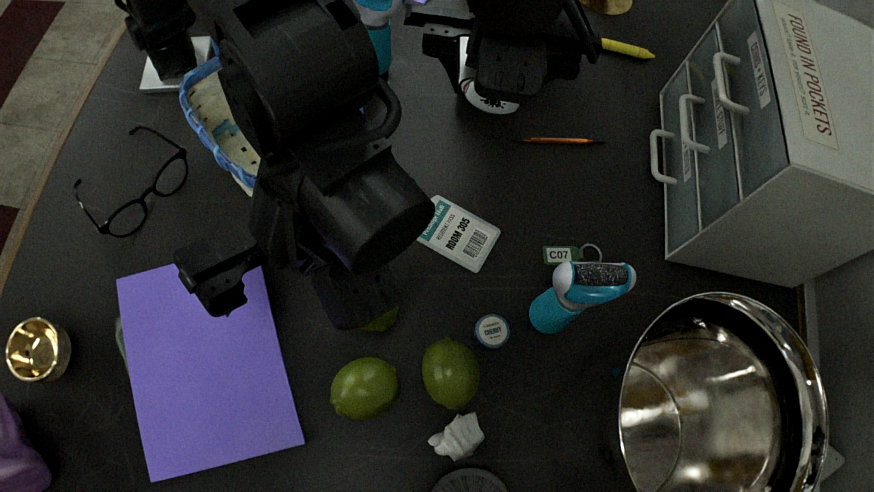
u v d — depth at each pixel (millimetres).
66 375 515
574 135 703
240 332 550
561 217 656
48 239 564
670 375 569
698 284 649
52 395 505
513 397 573
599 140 706
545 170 677
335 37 241
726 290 652
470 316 599
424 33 426
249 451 509
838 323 611
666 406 584
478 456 546
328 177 281
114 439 501
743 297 403
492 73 367
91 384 517
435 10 431
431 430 550
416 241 622
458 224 632
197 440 505
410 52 719
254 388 532
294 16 238
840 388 583
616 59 765
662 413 580
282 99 237
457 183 655
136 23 533
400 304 594
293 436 521
